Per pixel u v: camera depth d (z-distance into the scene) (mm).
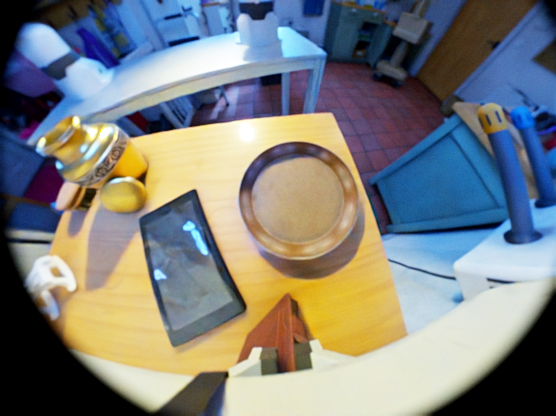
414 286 227
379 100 1640
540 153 127
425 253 366
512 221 105
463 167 400
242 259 164
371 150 1213
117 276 127
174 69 358
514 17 683
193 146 255
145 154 240
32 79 413
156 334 100
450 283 184
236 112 1403
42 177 829
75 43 514
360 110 1501
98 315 94
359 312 130
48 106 625
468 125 353
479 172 340
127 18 552
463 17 1152
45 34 154
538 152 129
